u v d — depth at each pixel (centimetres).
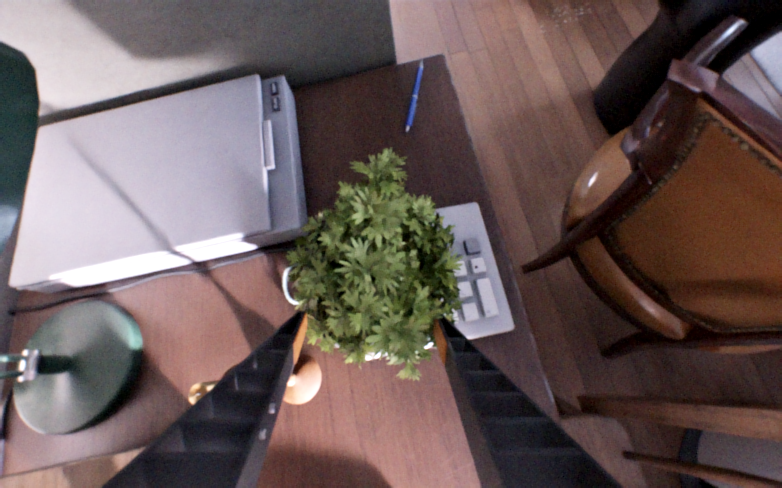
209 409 13.2
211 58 49.8
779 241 37.9
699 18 81.3
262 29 47.2
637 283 67.9
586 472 11.4
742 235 41.9
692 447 94.3
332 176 50.5
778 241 38.1
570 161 126.8
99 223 45.4
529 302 112.8
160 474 10.6
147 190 46.2
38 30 42.1
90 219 45.8
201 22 44.8
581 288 112.2
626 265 67.7
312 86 56.3
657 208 53.2
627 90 112.9
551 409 37.9
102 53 46.2
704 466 45.5
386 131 51.9
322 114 54.3
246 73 53.2
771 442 76.7
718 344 64.9
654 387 101.1
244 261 47.8
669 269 57.8
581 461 11.6
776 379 98.3
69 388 42.6
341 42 51.2
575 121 131.7
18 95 10.1
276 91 50.5
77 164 49.0
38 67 46.3
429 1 160.3
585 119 131.5
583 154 127.0
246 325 44.9
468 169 48.3
